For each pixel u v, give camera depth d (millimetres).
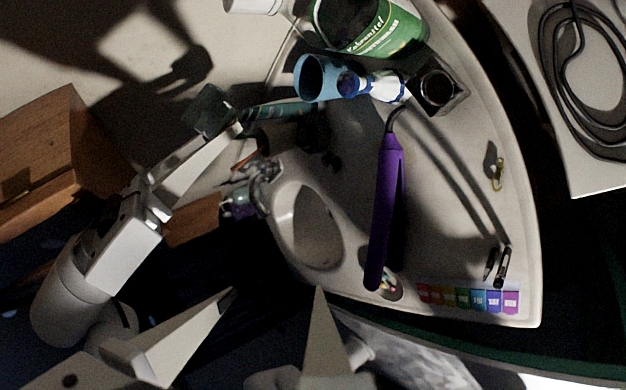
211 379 1403
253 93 367
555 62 93
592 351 174
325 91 250
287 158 581
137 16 103
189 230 879
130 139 272
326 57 237
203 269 1798
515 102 560
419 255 337
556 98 109
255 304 1874
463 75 176
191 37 171
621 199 268
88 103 147
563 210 511
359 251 477
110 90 159
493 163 190
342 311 640
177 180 153
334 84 249
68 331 93
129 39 120
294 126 447
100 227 116
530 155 587
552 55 93
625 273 221
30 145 79
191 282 1678
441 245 293
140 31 121
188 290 1633
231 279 1895
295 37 240
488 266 196
